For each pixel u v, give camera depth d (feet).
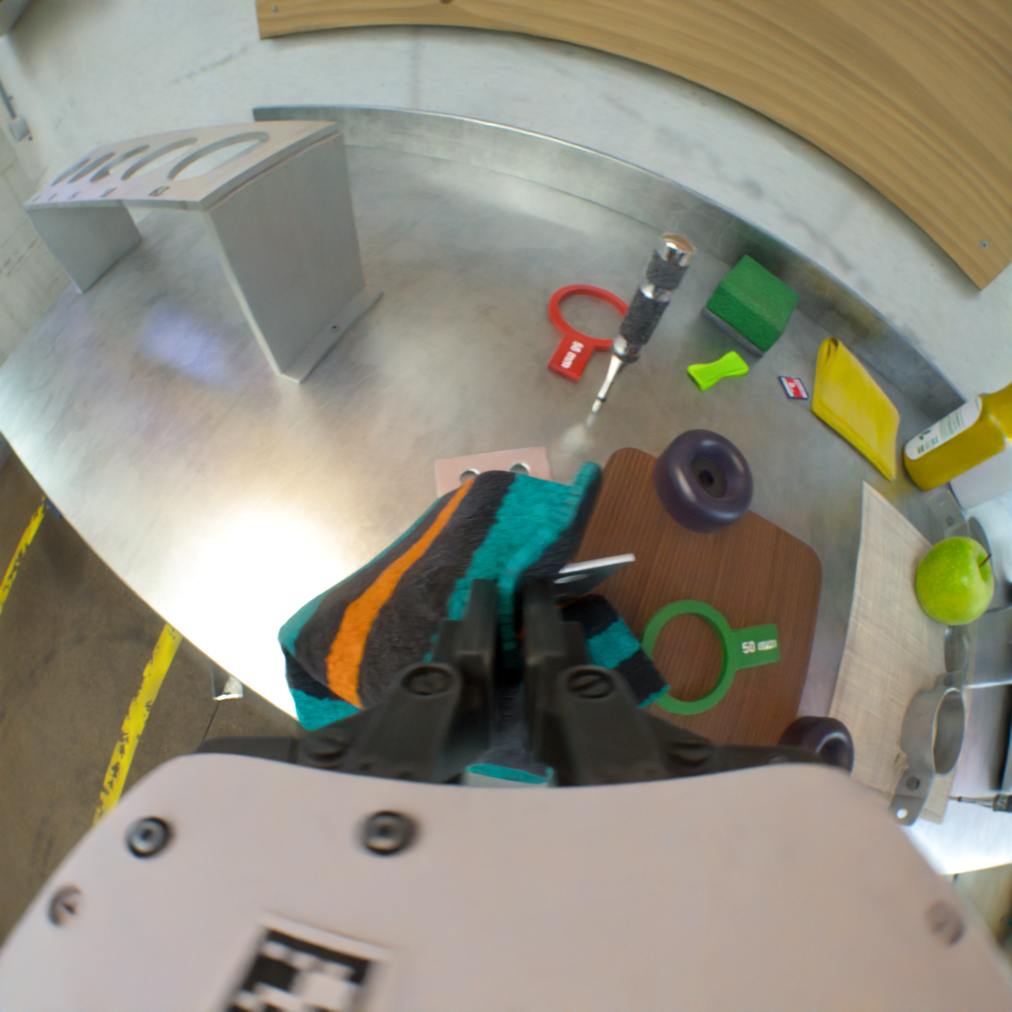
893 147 0.510
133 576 0.590
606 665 0.628
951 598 0.664
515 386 0.842
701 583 0.729
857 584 0.795
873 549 0.839
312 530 0.681
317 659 0.442
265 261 0.554
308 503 0.696
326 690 0.561
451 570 0.388
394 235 0.993
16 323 2.421
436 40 0.783
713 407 0.907
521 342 0.889
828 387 1.003
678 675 0.663
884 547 0.851
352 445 0.747
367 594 0.444
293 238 0.582
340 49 0.833
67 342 0.745
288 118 1.125
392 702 0.206
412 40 0.790
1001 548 1.005
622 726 0.190
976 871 2.459
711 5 0.431
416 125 1.099
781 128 0.697
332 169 0.550
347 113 1.085
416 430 0.775
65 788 2.008
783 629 0.718
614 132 0.960
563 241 1.070
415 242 0.988
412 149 1.206
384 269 0.933
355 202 1.051
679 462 0.718
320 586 0.650
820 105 0.544
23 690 2.213
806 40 0.397
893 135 0.480
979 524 0.864
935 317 0.862
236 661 0.581
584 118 0.949
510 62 0.824
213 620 0.597
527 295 0.952
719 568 0.745
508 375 0.850
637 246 1.122
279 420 0.745
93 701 2.460
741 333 0.989
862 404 1.000
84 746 2.262
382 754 0.168
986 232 0.484
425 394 0.807
